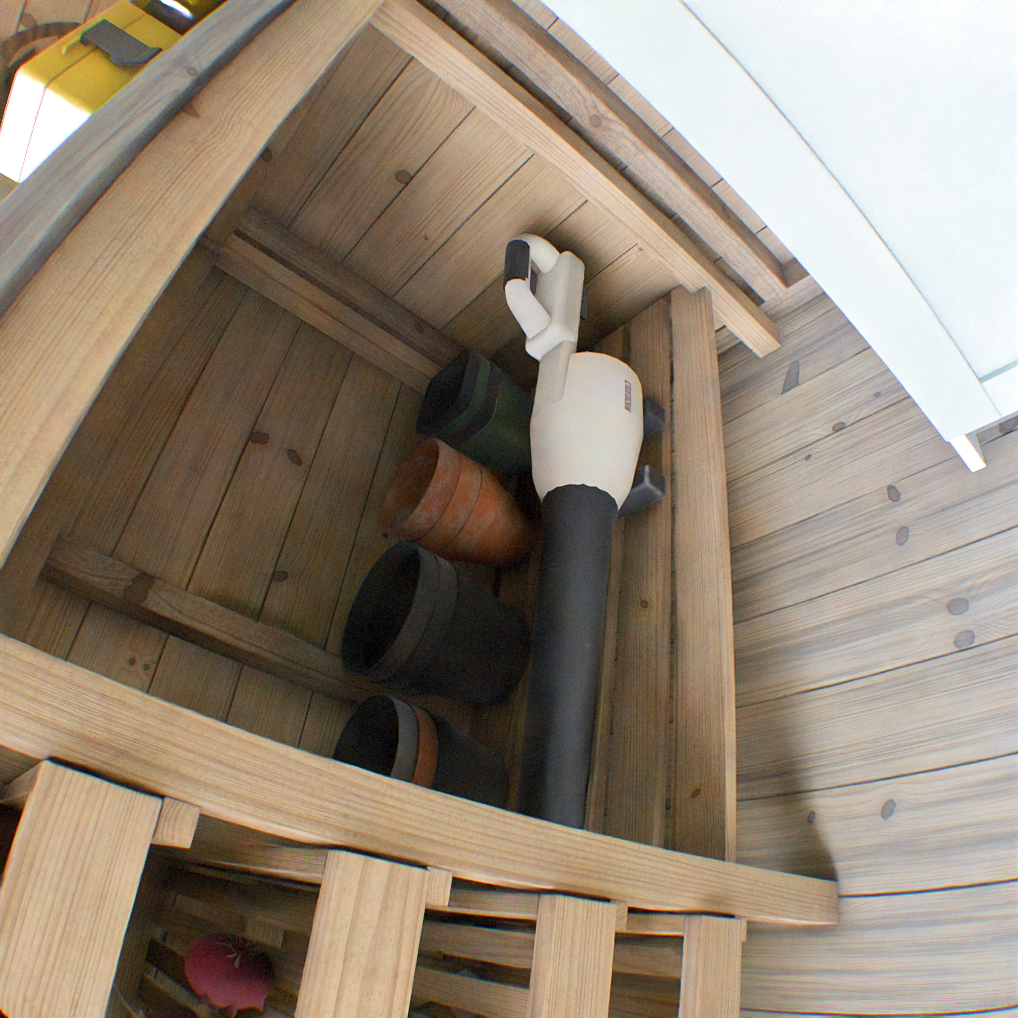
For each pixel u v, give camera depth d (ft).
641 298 4.108
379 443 4.316
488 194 3.651
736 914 1.786
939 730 2.157
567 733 2.158
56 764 0.911
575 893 1.481
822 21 1.302
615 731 2.540
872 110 1.445
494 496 3.356
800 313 3.685
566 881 1.467
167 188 1.468
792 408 3.425
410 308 4.390
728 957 1.661
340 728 3.436
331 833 1.179
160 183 1.459
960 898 1.827
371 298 4.204
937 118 1.423
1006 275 1.732
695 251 3.378
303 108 2.889
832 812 2.320
